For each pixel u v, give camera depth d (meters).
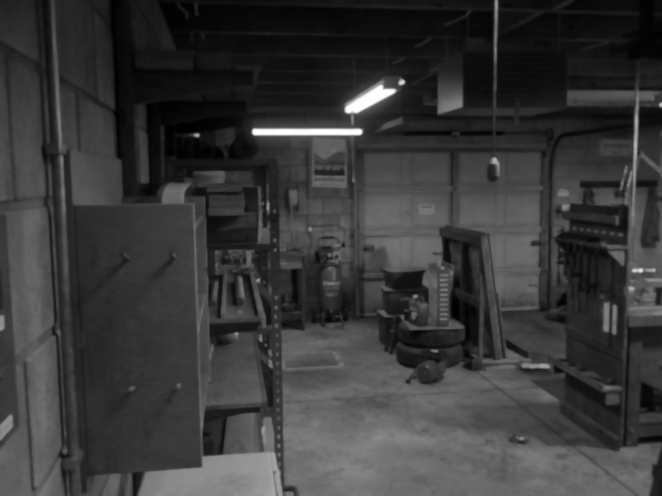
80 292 1.105
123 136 1.697
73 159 1.099
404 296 6.944
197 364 1.146
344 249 8.408
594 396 4.569
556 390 5.511
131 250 1.110
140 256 1.113
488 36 3.724
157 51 1.636
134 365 1.131
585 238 4.478
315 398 5.387
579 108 7.697
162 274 1.122
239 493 1.502
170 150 2.994
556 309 8.432
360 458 4.220
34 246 0.963
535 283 8.816
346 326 8.010
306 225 8.310
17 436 0.862
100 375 1.124
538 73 3.614
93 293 1.108
